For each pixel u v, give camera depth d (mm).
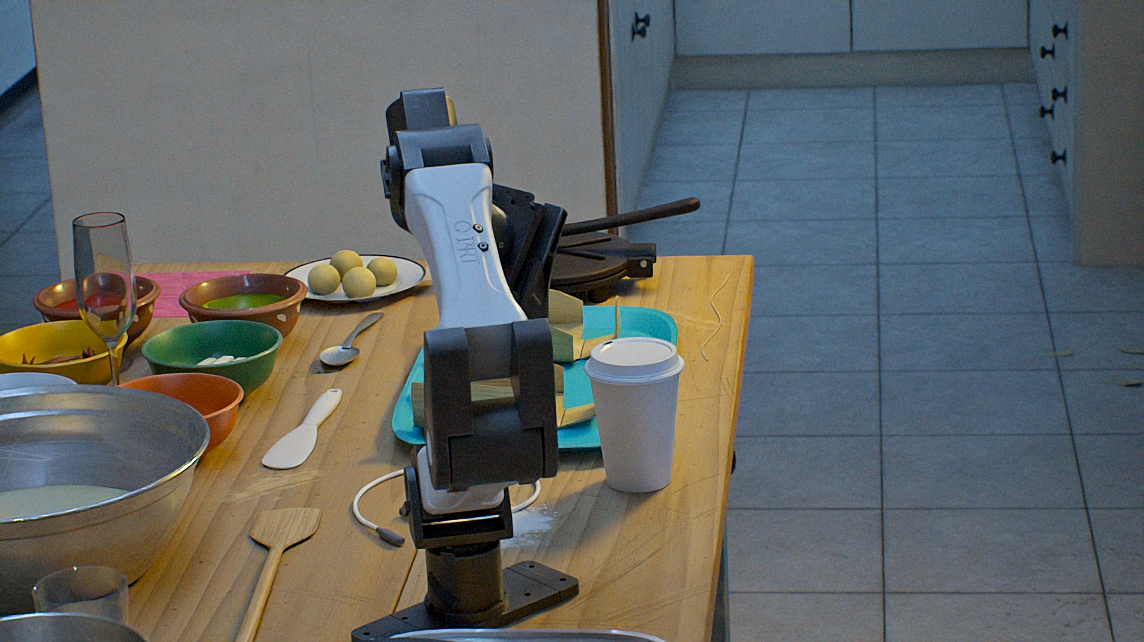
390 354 2883
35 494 2475
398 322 2984
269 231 4656
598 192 4655
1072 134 5875
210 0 4524
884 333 5560
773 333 5597
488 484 1995
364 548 2391
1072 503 4665
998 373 5299
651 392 2437
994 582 4374
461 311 1937
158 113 4583
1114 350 5389
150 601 2307
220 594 2313
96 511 2230
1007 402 5145
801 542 4568
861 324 5621
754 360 5446
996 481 4777
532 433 1938
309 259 4674
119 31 4536
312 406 2712
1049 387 5210
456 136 2077
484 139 2075
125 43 4542
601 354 2465
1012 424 5035
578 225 3043
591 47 4573
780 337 5570
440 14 4546
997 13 7421
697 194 6609
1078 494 4702
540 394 1926
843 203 6469
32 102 7897
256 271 3192
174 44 4546
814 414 5139
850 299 5780
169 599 2308
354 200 4644
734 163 6859
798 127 7164
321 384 2804
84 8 4521
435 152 2067
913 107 7299
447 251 1985
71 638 1490
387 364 2853
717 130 7179
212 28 4540
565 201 4658
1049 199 6409
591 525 2413
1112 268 5886
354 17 4542
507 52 4571
